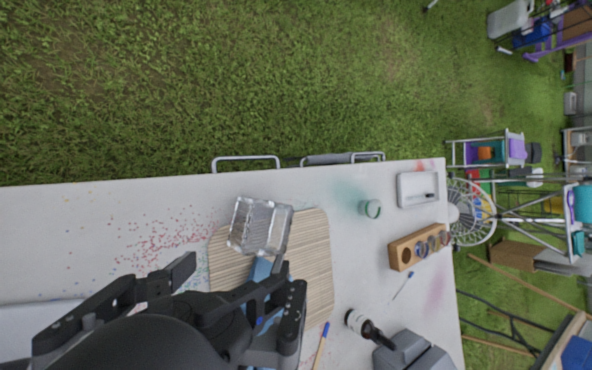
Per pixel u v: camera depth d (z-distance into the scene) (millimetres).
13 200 239
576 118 4511
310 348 421
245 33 1156
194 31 1037
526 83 3412
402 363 476
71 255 257
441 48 2190
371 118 1672
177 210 308
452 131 2321
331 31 1461
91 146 847
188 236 315
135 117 909
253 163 1169
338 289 460
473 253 2501
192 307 154
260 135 1183
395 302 557
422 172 611
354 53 1568
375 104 1698
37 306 239
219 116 1062
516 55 3183
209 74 1059
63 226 254
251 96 1155
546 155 3915
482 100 2673
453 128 2332
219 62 1074
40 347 133
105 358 91
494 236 2775
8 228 237
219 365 112
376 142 1698
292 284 178
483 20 2685
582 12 3103
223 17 1107
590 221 1678
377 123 1707
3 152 738
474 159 2550
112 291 170
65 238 255
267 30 1222
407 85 1915
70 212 257
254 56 1184
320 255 432
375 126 1670
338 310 459
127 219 281
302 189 418
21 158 768
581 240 1706
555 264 2390
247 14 1168
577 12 3129
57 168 804
